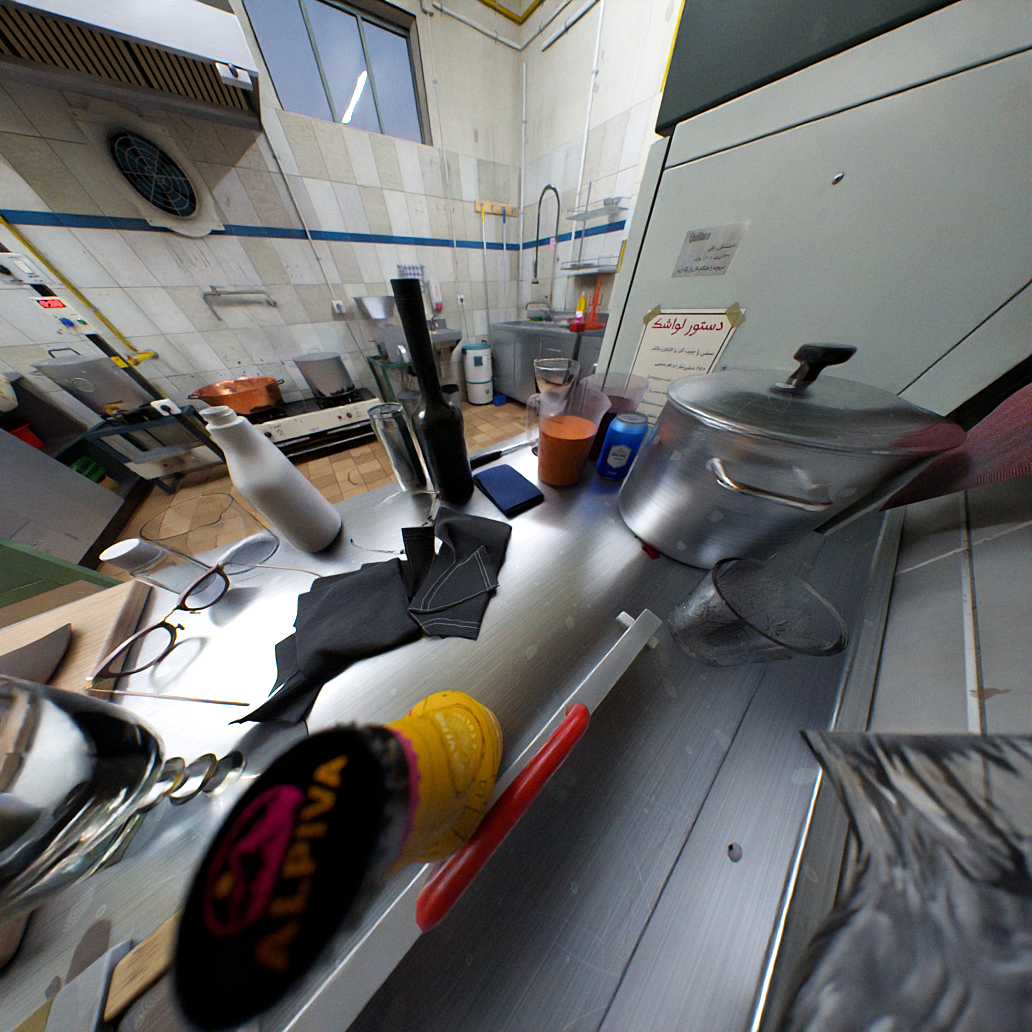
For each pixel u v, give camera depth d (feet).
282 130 4.971
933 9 0.694
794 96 0.897
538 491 1.367
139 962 0.431
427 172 6.462
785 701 0.600
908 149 0.791
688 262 1.306
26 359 4.777
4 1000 0.426
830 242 0.966
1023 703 0.355
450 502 1.385
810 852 0.368
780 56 0.885
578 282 7.628
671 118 1.140
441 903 0.333
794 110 0.908
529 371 8.639
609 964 0.434
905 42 0.733
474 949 0.447
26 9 2.718
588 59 5.335
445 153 6.456
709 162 1.110
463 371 10.271
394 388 9.055
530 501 1.341
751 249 1.125
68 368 4.540
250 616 0.931
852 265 0.952
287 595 0.992
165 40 3.137
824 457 0.597
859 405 0.610
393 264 7.099
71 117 3.891
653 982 0.385
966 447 0.662
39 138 3.848
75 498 4.657
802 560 1.046
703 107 1.060
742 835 0.446
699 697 0.710
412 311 0.800
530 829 0.545
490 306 9.397
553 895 0.485
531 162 7.166
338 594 0.896
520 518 1.288
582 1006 0.409
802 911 0.334
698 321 1.377
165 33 3.116
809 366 0.700
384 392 8.932
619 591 0.964
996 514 0.622
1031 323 0.764
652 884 0.491
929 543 0.721
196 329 5.745
